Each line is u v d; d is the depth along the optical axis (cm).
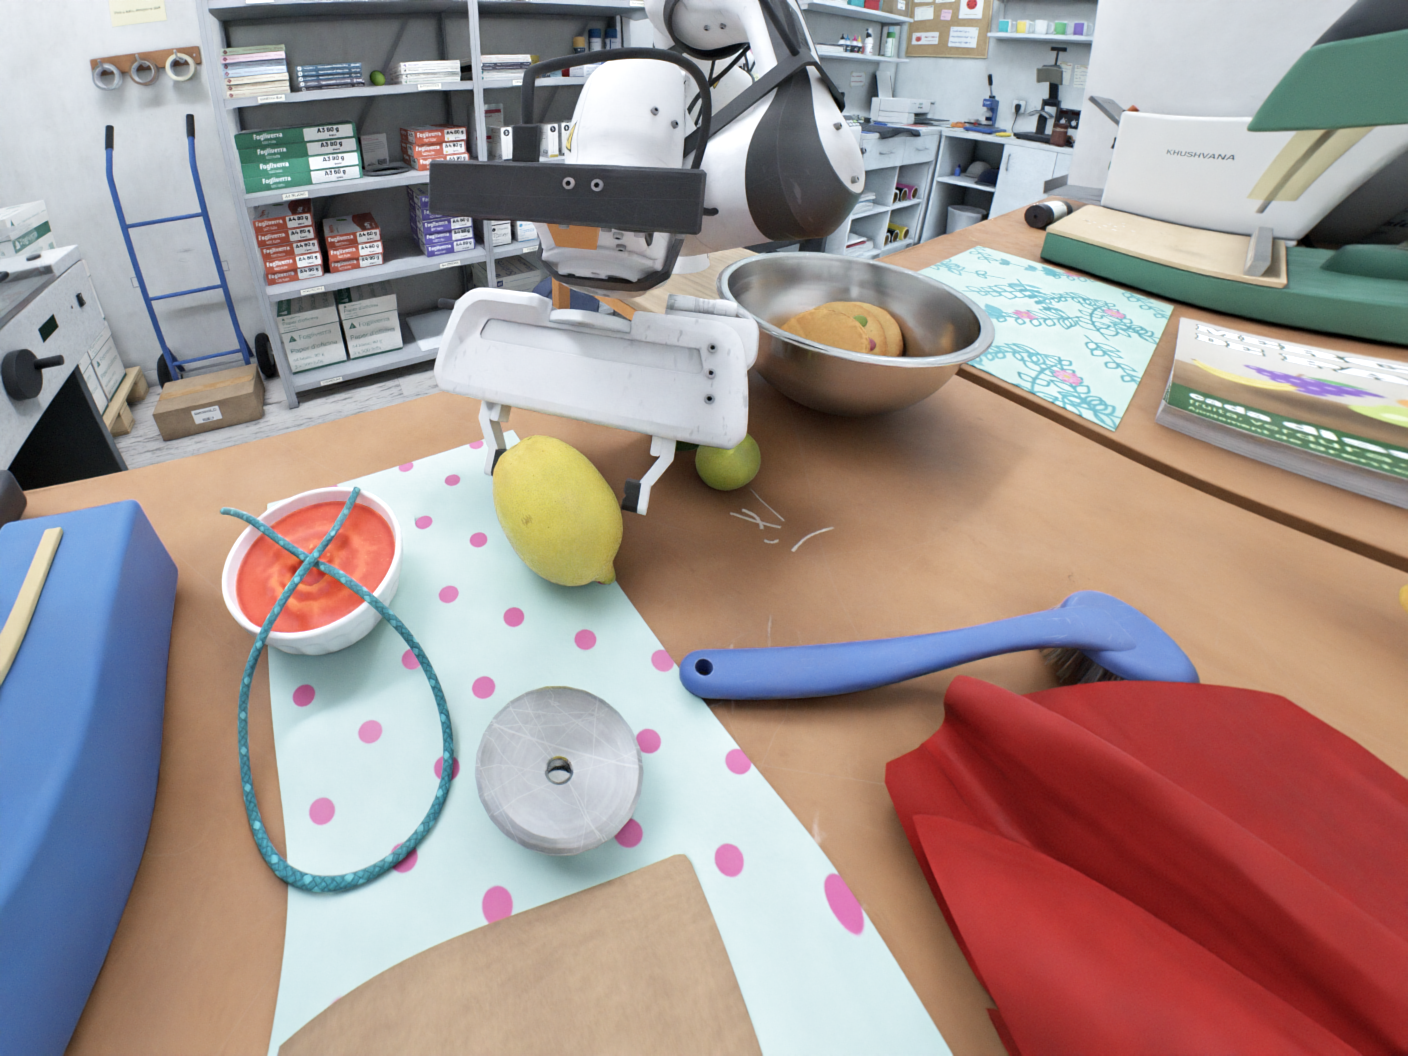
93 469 94.3
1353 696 16.4
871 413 33.9
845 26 314.6
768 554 27.2
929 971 10.9
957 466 31.7
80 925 10.6
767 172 29.3
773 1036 10.2
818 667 18.8
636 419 27.3
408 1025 10.2
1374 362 33.4
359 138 193.3
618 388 28.2
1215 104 77.1
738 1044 10.0
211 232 171.1
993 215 264.9
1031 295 56.7
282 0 140.1
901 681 17.5
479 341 31.8
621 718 17.4
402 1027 10.2
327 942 11.4
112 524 21.3
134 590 19.7
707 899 12.2
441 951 11.2
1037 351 44.1
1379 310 38.6
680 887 12.4
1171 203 66.6
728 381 26.5
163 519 30.3
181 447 160.9
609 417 27.8
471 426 40.4
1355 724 15.7
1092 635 15.6
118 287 181.1
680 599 25.1
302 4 157.2
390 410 42.7
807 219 29.4
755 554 27.4
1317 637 17.8
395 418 41.7
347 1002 10.5
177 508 31.4
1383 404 28.7
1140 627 15.6
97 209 169.3
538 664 22.0
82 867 10.8
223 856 13.2
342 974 11.0
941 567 24.3
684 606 24.6
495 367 30.8
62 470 91.0
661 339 28.5
